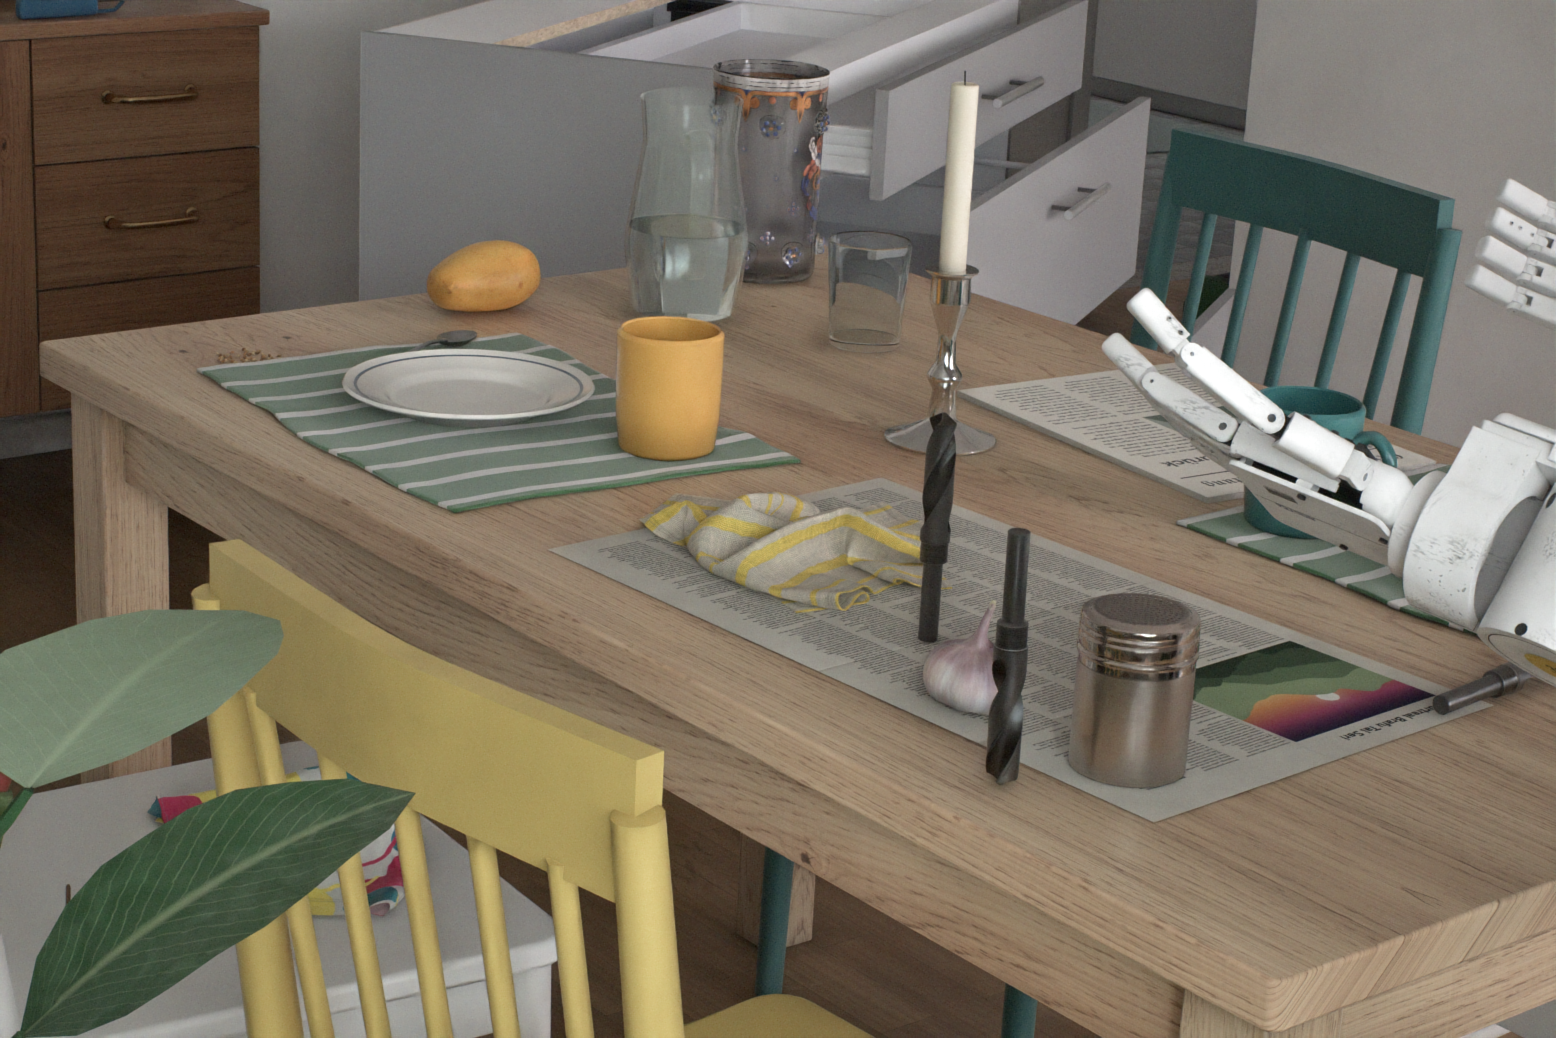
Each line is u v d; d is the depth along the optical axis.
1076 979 1.626
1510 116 3.899
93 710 0.890
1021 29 3.768
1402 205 2.750
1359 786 1.693
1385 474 1.311
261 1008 1.707
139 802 2.303
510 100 3.432
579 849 1.388
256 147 4.289
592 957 3.087
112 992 0.962
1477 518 1.287
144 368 2.412
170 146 4.198
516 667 2.034
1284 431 1.295
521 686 2.033
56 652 0.850
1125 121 3.959
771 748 1.747
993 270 3.424
